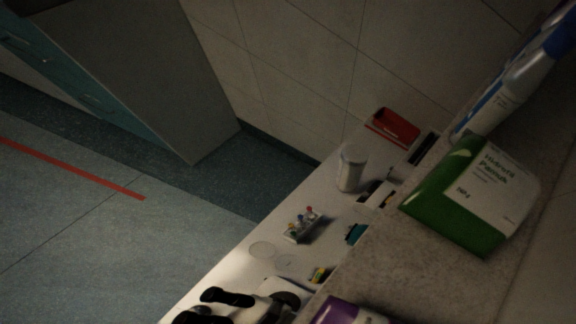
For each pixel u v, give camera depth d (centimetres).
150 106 102.4
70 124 128.9
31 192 118.6
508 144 36.6
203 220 141.6
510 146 36.7
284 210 71.6
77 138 128.7
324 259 72.9
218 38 95.4
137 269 126.9
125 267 125.4
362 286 24.6
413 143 93.2
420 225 28.4
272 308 26.8
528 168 37.1
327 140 133.5
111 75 84.7
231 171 152.0
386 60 77.3
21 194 117.2
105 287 121.2
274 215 70.4
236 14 82.5
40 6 63.2
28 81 112.6
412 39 68.5
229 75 113.8
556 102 43.4
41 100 126.6
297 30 79.4
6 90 122.6
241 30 87.7
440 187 21.0
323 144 139.0
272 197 157.6
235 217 147.7
